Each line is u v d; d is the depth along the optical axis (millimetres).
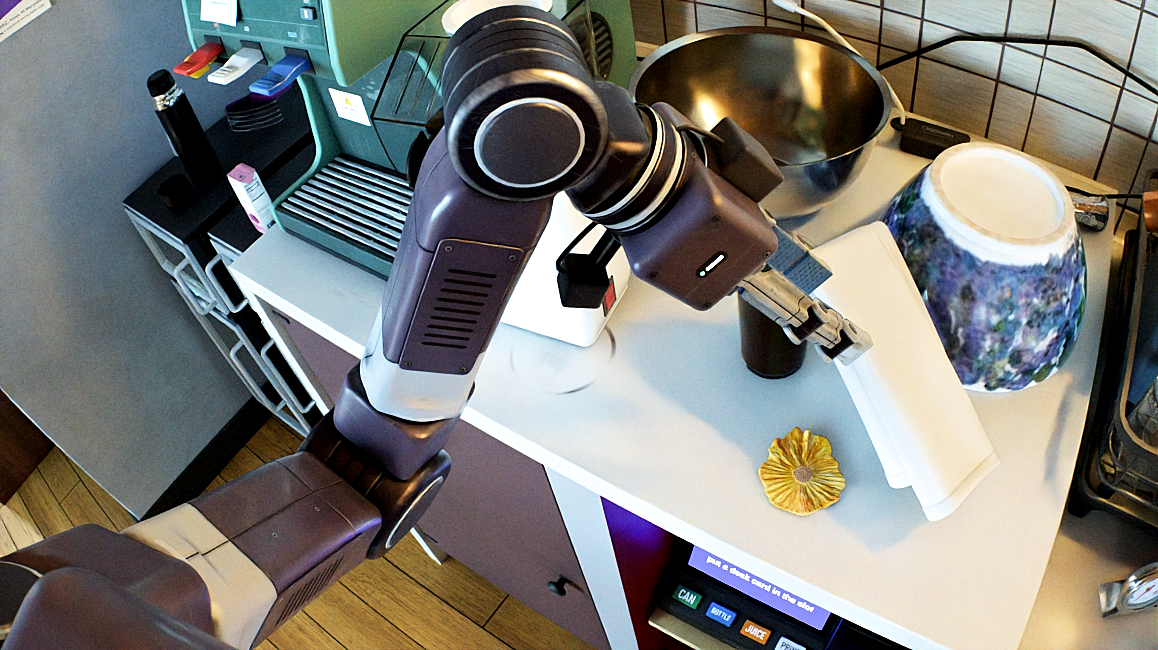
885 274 569
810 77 849
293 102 1454
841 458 613
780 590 919
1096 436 590
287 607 373
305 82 869
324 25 564
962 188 619
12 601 200
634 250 364
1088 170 772
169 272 1470
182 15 1322
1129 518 521
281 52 624
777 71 870
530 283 689
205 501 355
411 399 434
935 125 846
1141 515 526
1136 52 622
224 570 321
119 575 258
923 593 518
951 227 591
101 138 1279
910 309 560
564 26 328
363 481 474
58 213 1252
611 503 740
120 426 1552
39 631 134
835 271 550
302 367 1063
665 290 373
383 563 1629
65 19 1101
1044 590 552
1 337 1215
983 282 574
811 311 414
